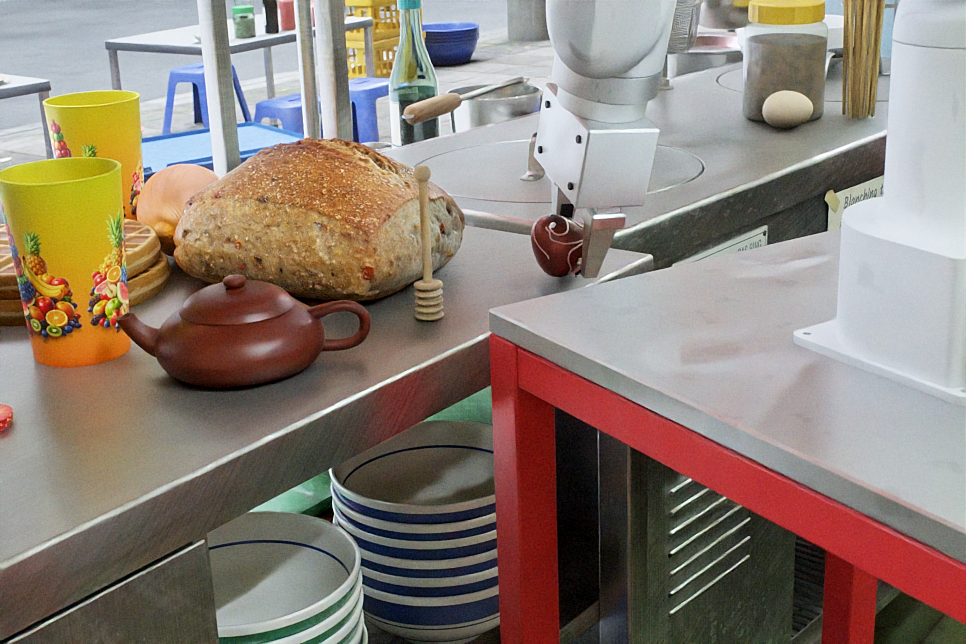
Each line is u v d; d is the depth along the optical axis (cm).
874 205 80.9
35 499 73.6
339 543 103.9
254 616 104.5
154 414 84.3
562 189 102.1
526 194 134.0
